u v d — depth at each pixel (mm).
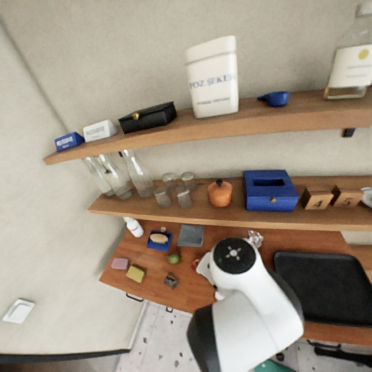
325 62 278
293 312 157
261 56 312
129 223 858
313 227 359
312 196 354
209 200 529
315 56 278
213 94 258
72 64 434
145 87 442
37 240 540
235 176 594
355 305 391
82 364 992
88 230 788
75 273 693
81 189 752
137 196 661
